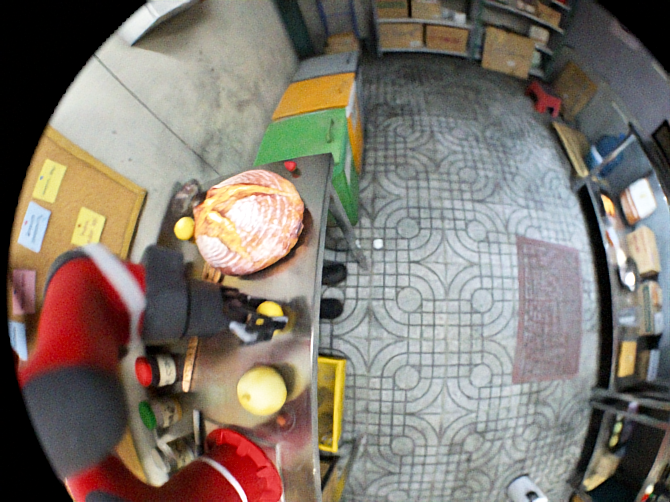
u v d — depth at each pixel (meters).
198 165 0.500
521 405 0.993
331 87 0.752
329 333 1.169
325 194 0.406
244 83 0.564
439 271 1.160
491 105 1.323
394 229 1.220
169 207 0.416
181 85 0.292
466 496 0.925
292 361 0.361
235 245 0.317
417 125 1.332
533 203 1.160
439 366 1.086
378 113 1.387
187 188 0.439
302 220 0.400
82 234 0.159
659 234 0.600
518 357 1.036
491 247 1.149
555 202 1.145
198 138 0.461
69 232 0.121
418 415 1.055
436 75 1.438
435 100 1.369
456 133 1.293
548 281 1.074
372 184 1.280
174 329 0.172
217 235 0.305
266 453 0.330
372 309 1.166
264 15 0.405
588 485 0.608
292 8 0.931
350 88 0.741
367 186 1.281
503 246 1.142
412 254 1.188
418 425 1.046
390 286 1.174
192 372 0.380
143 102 0.200
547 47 0.882
